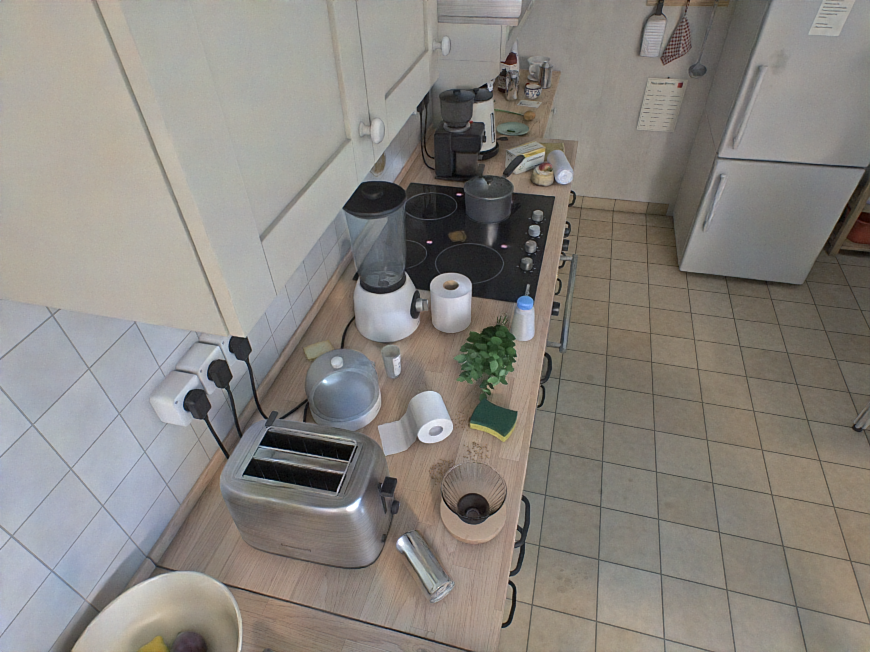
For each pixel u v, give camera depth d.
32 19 0.377
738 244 2.774
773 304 2.795
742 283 2.928
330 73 0.668
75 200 0.483
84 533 0.810
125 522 0.889
